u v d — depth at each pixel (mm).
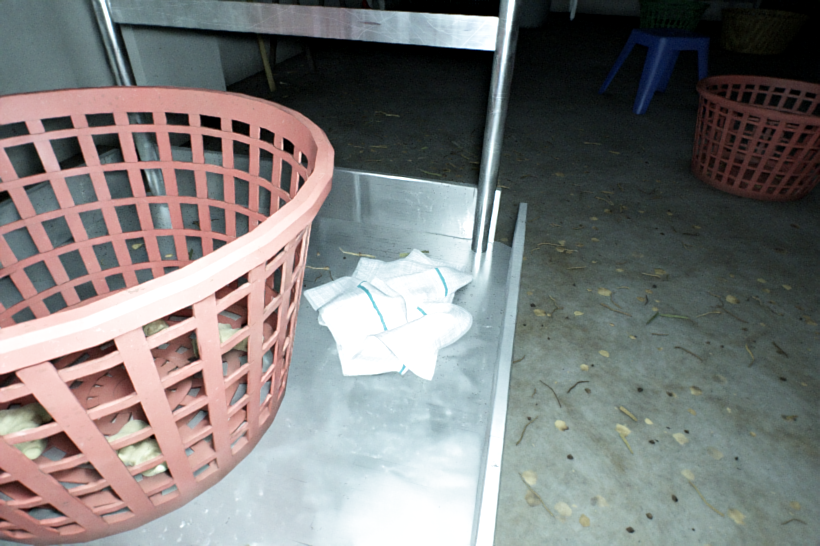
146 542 375
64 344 213
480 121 1843
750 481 637
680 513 599
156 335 262
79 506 328
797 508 608
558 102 2082
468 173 1438
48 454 435
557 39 3373
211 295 274
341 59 2676
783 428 708
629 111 1998
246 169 792
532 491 618
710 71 2656
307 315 601
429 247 738
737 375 793
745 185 1406
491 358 547
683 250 1109
